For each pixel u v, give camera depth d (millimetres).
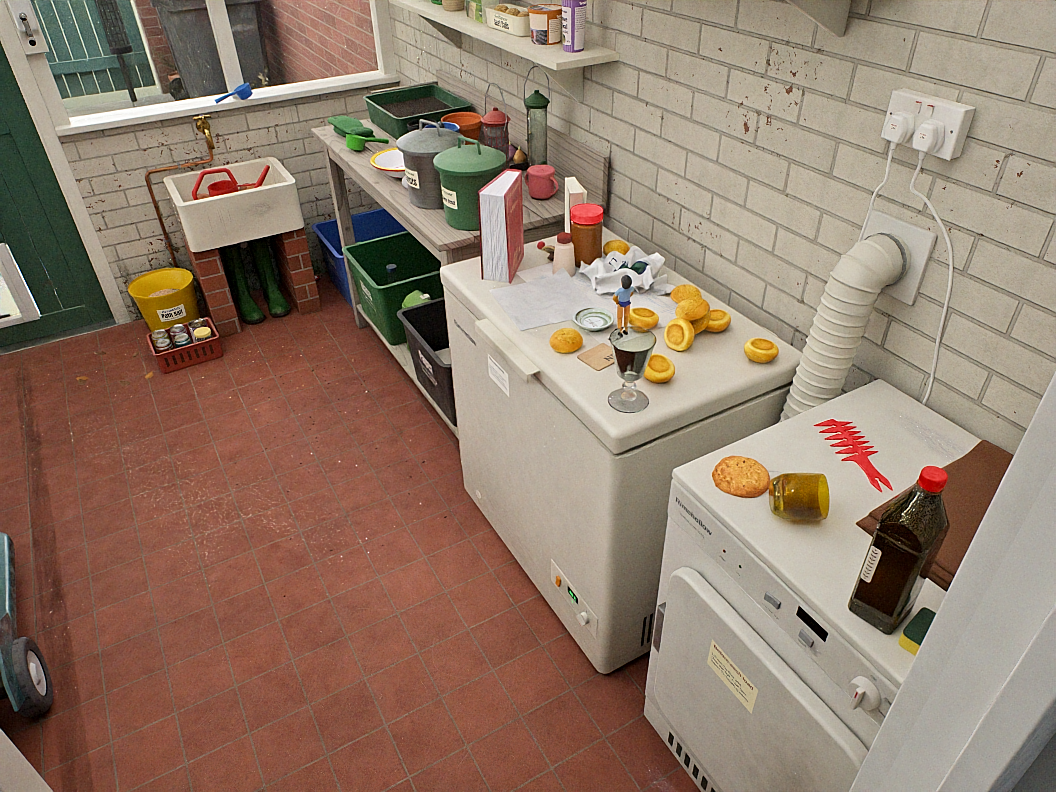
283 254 3395
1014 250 1285
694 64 1810
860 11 1393
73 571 2315
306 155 3501
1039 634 423
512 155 2556
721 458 1401
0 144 2951
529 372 1664
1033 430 401
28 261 3211
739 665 1330
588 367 1645
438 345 2856
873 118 1439
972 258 1355
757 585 1260
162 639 2112
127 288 3412
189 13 5018
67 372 3178
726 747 1471
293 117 3385
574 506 1754
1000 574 447
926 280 1449
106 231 3247
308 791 1769
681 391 1569
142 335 3401
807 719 1200
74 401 3013
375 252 3211
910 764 569
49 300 3332
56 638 2122
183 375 3143
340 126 2769
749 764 1412
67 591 2254
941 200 1372
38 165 3041
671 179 2020
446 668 2021
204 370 3169
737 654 1325
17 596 2242
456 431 2622
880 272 1426
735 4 1643
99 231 3233
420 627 2127
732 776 1487
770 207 1741
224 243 3131
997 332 1358
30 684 1839
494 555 2332
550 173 2260
